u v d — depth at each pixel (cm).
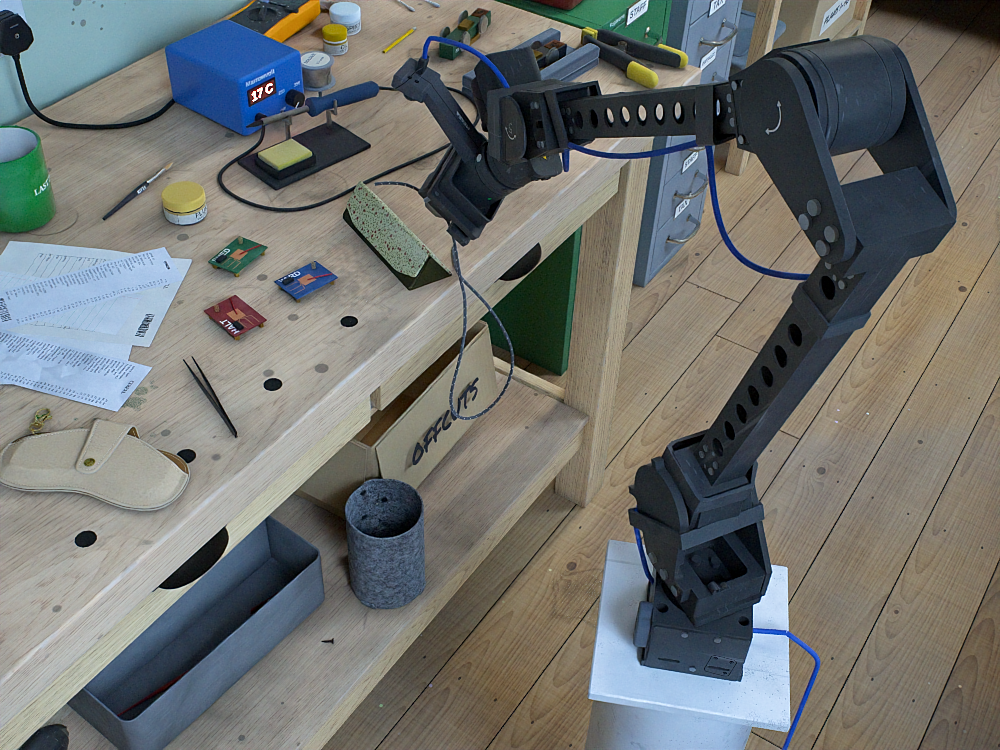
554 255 231.4
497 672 195.8
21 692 92.2
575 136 99.4
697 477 93.7
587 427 209.4
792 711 192.6
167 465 105.0
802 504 226.4
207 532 105.7
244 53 147.3
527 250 140.7
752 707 101.2
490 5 179.3
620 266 184.8
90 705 152.4
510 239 135.3
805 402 247.8
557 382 249.3
